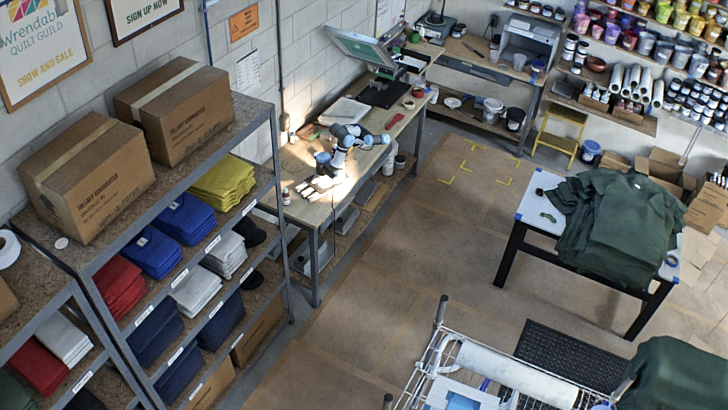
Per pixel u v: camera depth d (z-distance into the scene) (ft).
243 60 9.360
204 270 8.667
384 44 14.982
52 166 5.388
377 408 10.617
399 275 13.244
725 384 7.972
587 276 11.520
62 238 5.695
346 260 13.486
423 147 17.093
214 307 8.503
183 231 7.407
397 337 11.924
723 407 7.639
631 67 15.113
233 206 8.237
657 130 15.913
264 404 10.481
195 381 8.872
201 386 8.961
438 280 13.203
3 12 4.722
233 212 8.142
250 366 10.707
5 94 5.149
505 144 17.550
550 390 5.696
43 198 5.426
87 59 6.119
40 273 5.304
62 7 5.404
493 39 16.175
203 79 6.825
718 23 12.489
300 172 11.322
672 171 16.203
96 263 5.591
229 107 7.358
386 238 14.121
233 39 8.842
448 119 18.367
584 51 15.186
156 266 6.910
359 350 11.615
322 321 12.106
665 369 8.168
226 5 8.300
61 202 5.210
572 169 16.855
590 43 15.331
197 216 7.548
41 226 5.813
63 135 5.816
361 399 10.745
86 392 6.765
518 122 16.619
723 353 11.821
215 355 9.300
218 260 8.638
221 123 7.336
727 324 12.504
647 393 7.904
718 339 12.144
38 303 5.015
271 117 7.991
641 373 8.821
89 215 5.571
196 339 8.572
